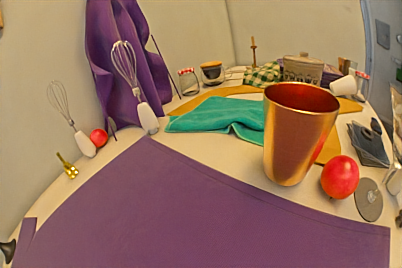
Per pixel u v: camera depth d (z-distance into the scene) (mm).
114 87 335
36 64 139
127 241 121
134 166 234
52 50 167
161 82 448
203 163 216
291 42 571
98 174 231
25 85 127
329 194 106
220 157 219
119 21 254
